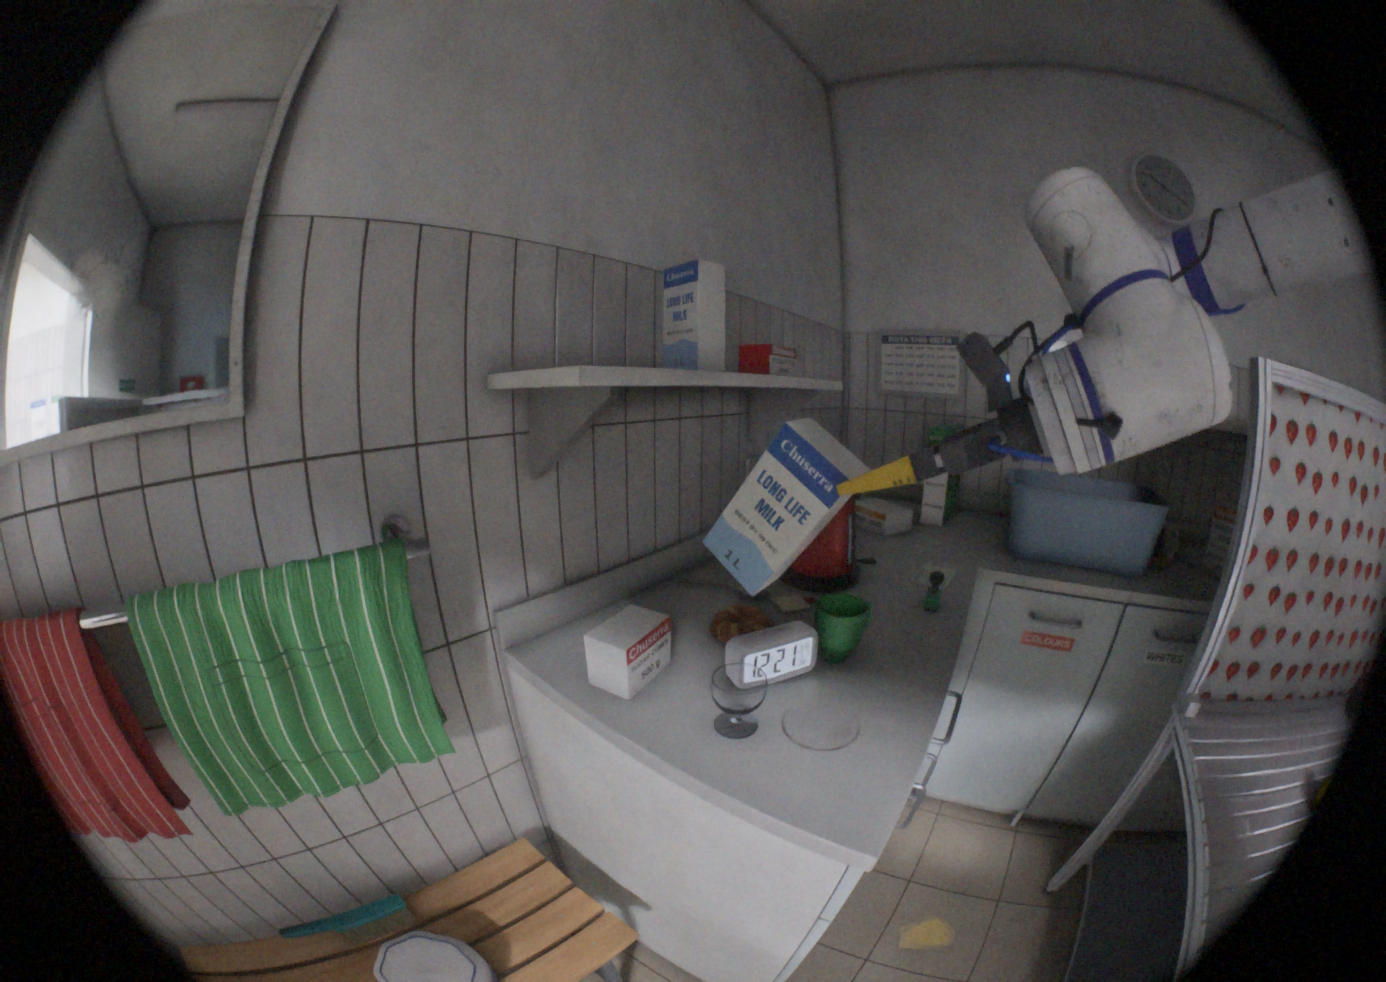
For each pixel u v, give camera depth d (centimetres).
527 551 68.3
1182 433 17.8
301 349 38.5
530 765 70.4
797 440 44.0
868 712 49.6
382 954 24.8
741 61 96.3
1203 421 16.0
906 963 48.6
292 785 28.8
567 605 73.9
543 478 69.4
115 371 17.4
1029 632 84.7
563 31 53.9
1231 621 36.0
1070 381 23.3
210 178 21.3
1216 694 35.5
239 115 20.6
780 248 121.0
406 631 43.4
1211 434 76.8
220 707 23.3
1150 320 17.7
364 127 36.4
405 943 28.8
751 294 110.9
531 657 62.9
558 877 55.9
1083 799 68.0
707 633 72.2
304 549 40.9
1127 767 60.2
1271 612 27.1
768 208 113.9
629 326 79.7
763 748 45.0
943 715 100.2
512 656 62.6
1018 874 64.2
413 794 50.9
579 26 55.9
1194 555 74.1
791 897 34.6
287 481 38.9
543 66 53.8
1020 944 39.2
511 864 57.0
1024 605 85.7
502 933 40.6
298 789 29.3
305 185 33.2
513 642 65.5
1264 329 51.0
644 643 56.5
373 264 43.5
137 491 22.1
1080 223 21.4
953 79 110.5
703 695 55.7
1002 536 113.0
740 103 98.3
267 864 25.7
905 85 124.0
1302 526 21.9
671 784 43.7
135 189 12.5
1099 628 72.1
